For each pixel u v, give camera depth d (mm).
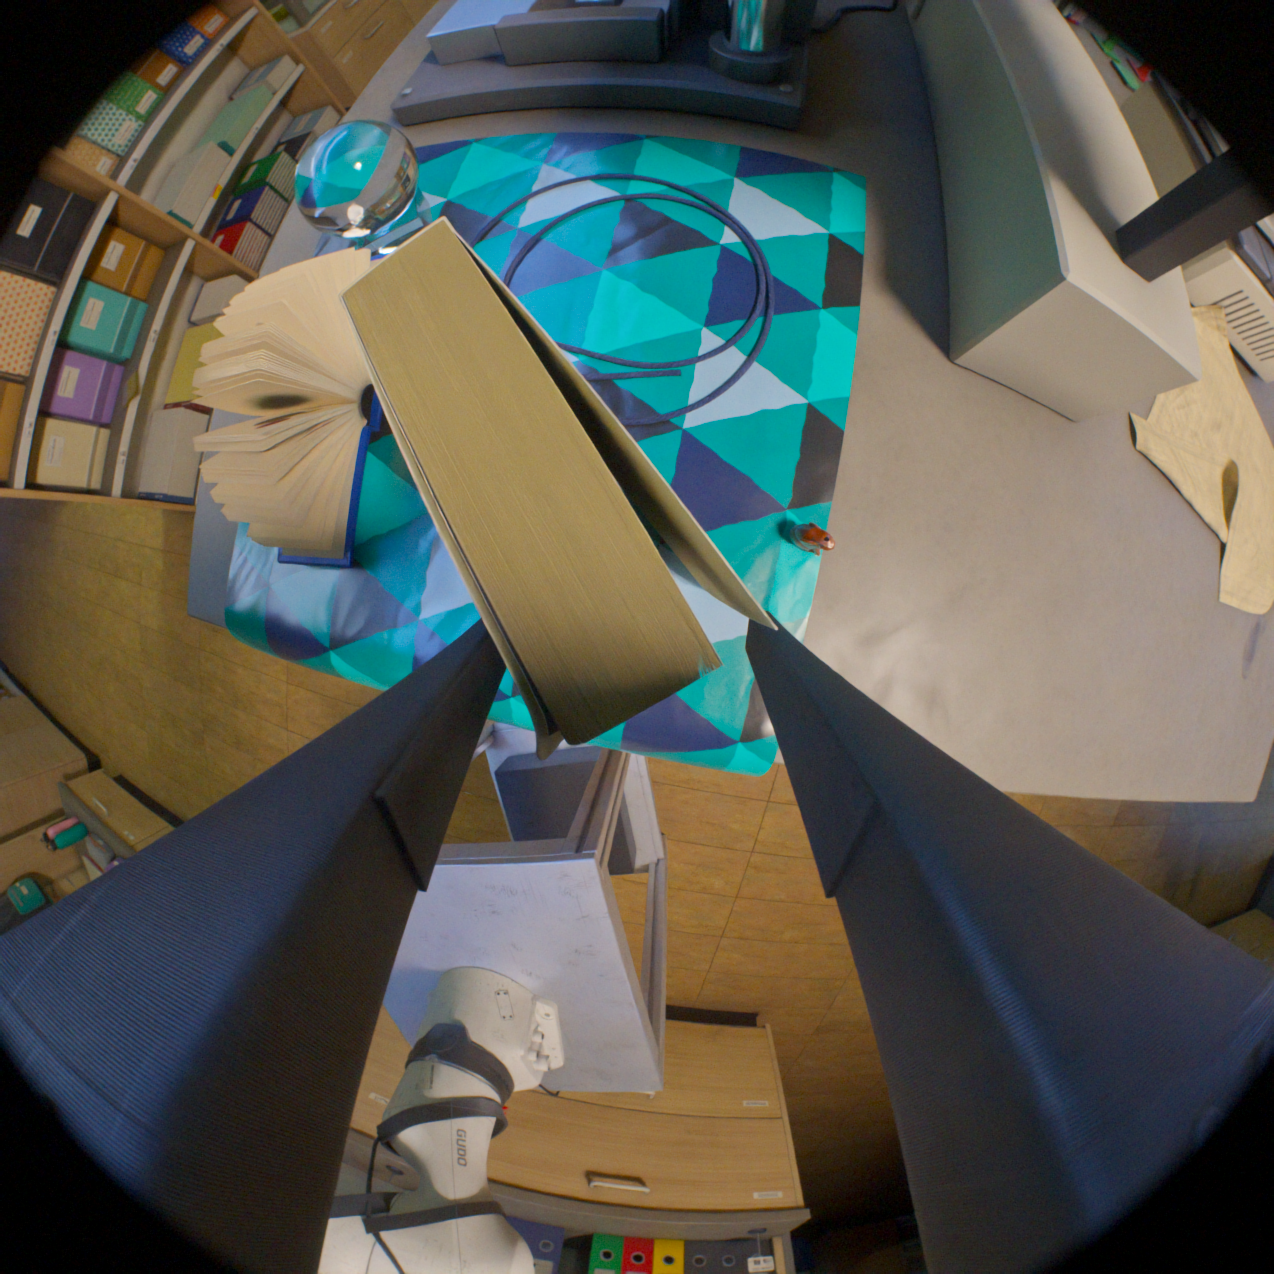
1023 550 238
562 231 231
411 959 471
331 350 193
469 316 72
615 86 191
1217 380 194
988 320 179
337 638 263
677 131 216
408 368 74
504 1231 173
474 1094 307
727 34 147
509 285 238
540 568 77
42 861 836
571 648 78
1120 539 230
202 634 1261
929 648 249
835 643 253
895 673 252
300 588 264
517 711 265
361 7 524
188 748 1328
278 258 241
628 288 235
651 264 232
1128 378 150
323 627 263
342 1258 95
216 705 1289
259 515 195
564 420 74
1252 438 195
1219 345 184
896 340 229
